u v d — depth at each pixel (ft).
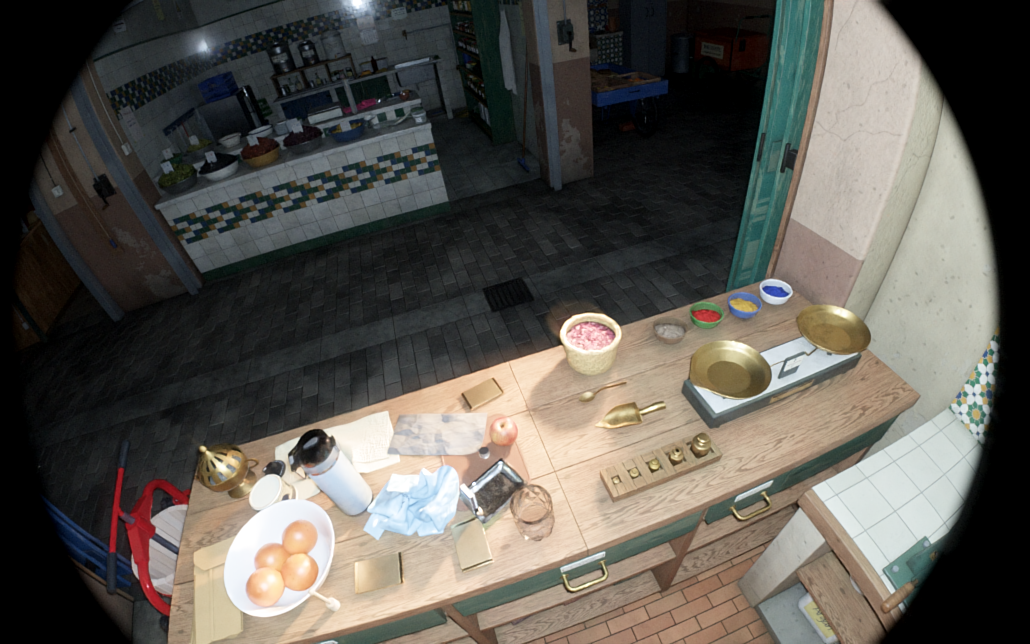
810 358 3.302
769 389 3.157
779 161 3.985
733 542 4.781
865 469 3.054
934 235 3.071
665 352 3.880
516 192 13.442
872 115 2.883
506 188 13.774
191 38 15.603
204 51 16.812
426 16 19.146
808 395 3.294
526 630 4.453
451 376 7.982
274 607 2.523
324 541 2.934
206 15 16.394
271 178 11.084
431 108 21.887
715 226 10.444
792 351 3.386
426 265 11.015
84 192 9.449
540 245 10.917
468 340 8.647
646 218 11.162
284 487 3.159
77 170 9.089
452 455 3.400
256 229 11.796
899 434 3.911
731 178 12.196
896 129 2.726
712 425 3.147
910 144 2.732
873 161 3.018
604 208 11.905
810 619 4.062
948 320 3.129
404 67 18.753
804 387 3.243
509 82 14.877
